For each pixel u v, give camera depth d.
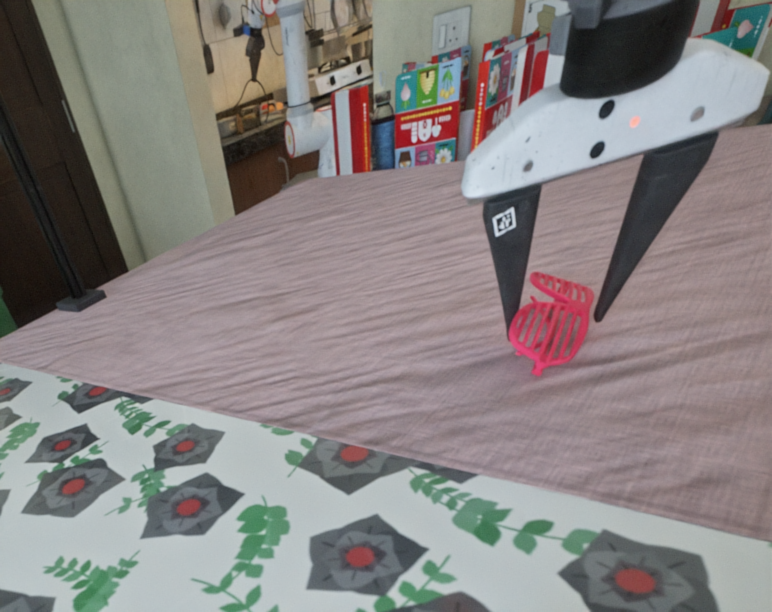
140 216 2.470
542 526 0.266
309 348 0.478
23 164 0.631
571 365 0.362
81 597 0.306
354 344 0.463
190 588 0.291
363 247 0.656
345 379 0.421
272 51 2.806
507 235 0.322
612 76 0.243
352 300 0.538
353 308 0.523
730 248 0.433
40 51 1.974
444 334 0.438
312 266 0.648
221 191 2.212
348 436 0.361
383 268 0.586
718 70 0.249
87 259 2.411
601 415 0.316
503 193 0.306
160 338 0.585
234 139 2.246
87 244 2.386
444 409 0.359
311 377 0.437
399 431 0.352
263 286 0.634
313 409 0.398
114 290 0.775
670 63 0.240
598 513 0.264
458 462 0.315
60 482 0.407
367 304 0.522
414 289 0.522
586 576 0.238
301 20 1.780
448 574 0.257
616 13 0.225
